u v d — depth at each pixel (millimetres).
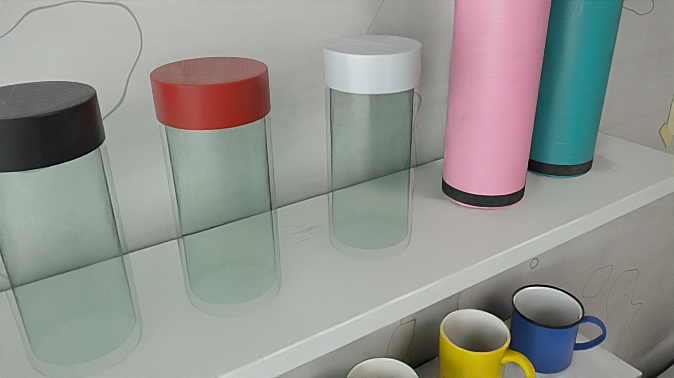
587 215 500
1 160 266
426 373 727
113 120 414
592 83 525
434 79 577
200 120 315
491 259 441
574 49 511
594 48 510
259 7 445
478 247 454
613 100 777
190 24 420
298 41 475
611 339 1070
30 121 262
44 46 373
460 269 426
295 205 524
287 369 358
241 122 323
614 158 612
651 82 815
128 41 400
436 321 732
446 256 442
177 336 362
